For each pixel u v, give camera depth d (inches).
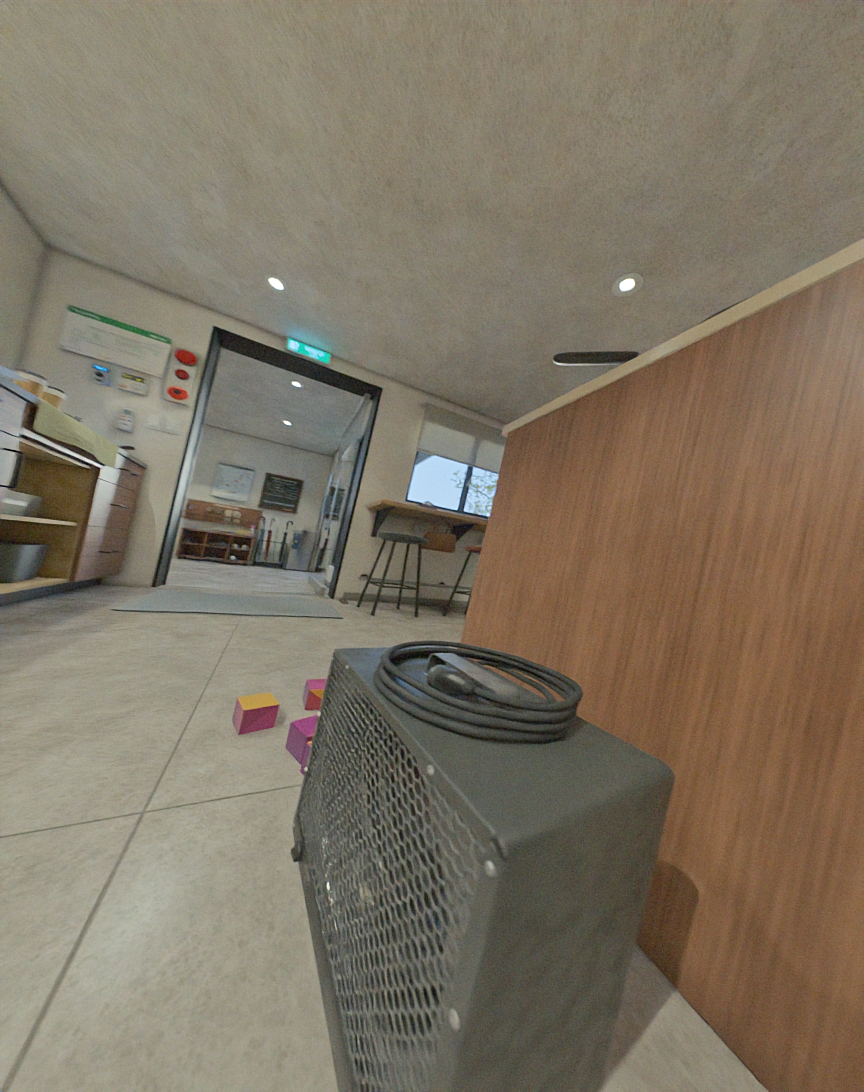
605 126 36.81
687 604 13.19
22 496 46.05
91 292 66.19
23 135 45.00
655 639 13.98
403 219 49.64
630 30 30.28
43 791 15.91
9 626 37.87
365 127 39.55
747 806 10.53
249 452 180.81
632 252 50.16
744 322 13.47
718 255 49.00
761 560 11.47
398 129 39.34
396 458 97.09
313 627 56.28
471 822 6.21
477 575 26.97
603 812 6.96
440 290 61.60
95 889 11.96
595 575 17.19
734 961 10.09
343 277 61.48
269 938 11.16
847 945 8.43
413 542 79.72
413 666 14.20
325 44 33.46
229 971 10.17
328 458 199.00
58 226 58.43
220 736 22.11
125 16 33.31
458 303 64.09
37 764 17.57
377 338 77.38
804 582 10.44
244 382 120.30
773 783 10.14
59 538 54.38
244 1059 8.49
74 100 40.53
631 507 16.19
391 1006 8.49
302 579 138.98
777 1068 8.99
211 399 139.00
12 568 46.08
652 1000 10.81
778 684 10.48
